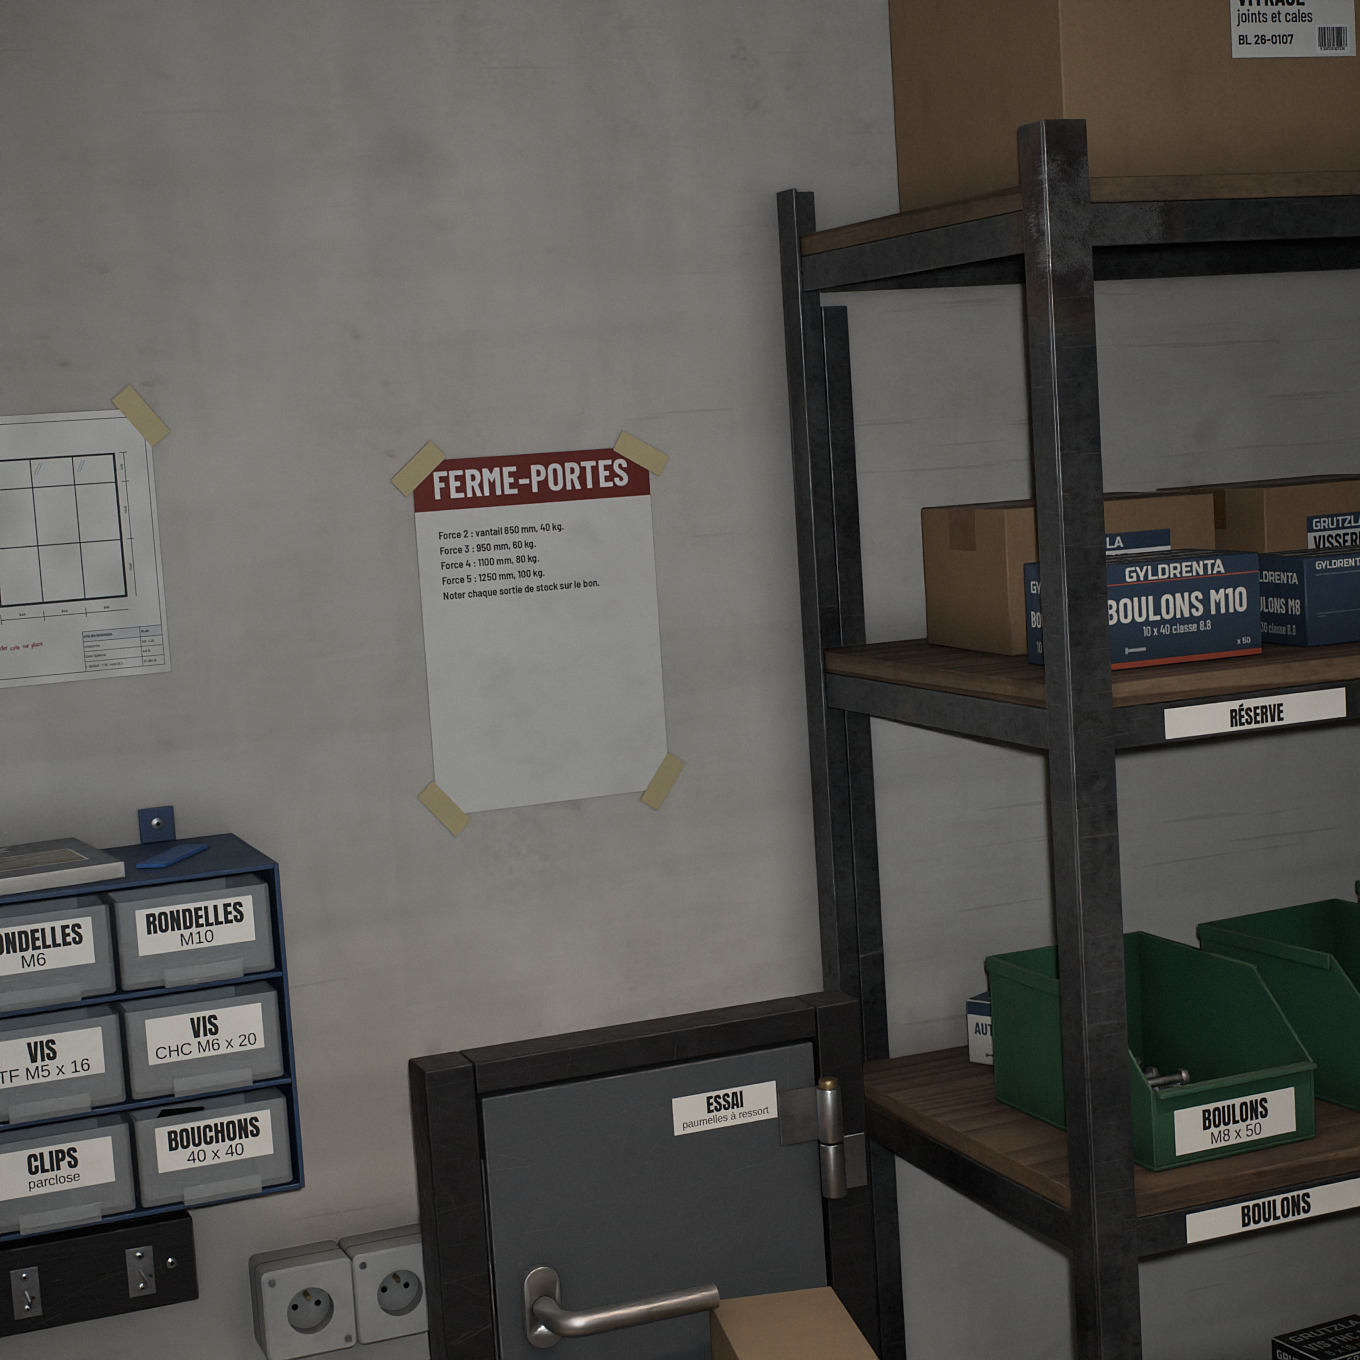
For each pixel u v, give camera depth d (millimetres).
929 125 1990
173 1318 1957
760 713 2115
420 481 1982
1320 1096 1969
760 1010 1940
